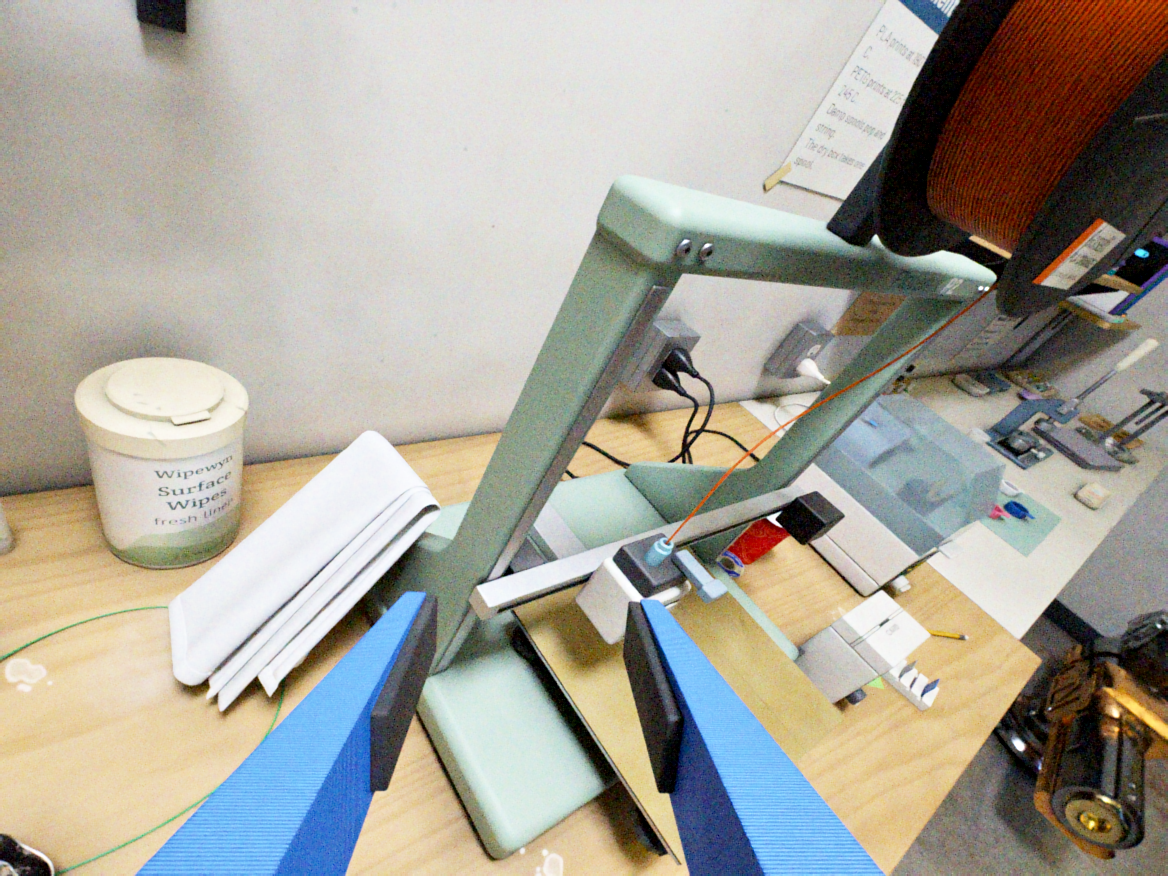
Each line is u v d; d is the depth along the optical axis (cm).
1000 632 92.6
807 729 52.3
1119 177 19.8
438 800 46.3
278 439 65.5
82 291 44.0
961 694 78.0
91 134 37.5
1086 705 174.4
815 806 5.2
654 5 50.4
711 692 7.0
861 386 54.3
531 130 53.3
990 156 21.7
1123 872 172.8
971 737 72.5
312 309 55.4
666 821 41.6
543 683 51.6
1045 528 130.5
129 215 41.9
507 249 62.1
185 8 35.0
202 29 36.5
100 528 53.6
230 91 39.6
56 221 40.0
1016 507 131.9
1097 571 254.2
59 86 35.1
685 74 57.3
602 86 53.6
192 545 51.8
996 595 100.9
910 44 70.3
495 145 52.5
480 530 37.0
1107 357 240.7
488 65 47.0
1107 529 144.0
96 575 50.3
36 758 39.7
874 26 65.2
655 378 88.9
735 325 100.3
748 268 26.8
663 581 38.8
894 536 81.5
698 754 6.2
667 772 6.9
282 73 40.3
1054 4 18.5
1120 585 249.2
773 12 57.2
